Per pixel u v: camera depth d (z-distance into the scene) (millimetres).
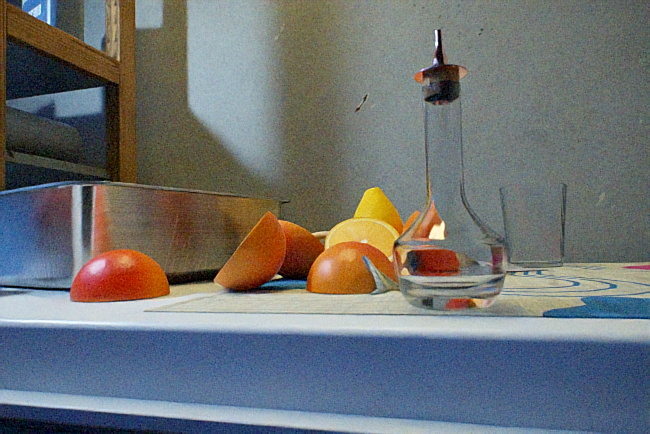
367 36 825
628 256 702
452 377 211
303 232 482
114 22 822
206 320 256
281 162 859
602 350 195
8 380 278
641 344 192
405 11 809
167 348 250
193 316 271
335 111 835
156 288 376
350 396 223
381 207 516
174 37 932
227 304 313
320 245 491
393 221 510
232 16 899
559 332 202
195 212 520
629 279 400
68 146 779
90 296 353
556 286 363
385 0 819
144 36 951
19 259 484
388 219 509
